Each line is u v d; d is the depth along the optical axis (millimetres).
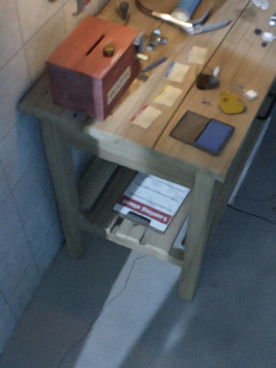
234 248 2251
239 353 2059
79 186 1865
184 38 1528
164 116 1373
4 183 1418
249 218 2331
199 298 2121
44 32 1275
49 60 1184
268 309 2164
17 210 1566
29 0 1142
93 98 1258
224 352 2048
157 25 1532
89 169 1905
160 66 1454
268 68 1539
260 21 1638
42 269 1960
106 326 1991
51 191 1766
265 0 1694
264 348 2089
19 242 1669
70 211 1772
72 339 1941
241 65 1521
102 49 1232
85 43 1231
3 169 1380
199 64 1488
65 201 1724
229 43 1556
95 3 1470
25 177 1532
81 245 2011
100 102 1265
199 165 1326
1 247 1553
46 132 1423
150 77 1427
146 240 1851
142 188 1910
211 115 1407
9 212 1518
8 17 1094
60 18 1319
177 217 1893
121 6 1443
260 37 1599
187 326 2061
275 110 2653
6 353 1862
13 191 1491
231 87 1470
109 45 1205
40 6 1199
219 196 1969
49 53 1351
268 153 2515
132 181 1914
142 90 1399
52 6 1252
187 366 1994
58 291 2007
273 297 2191
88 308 2005
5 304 1734
